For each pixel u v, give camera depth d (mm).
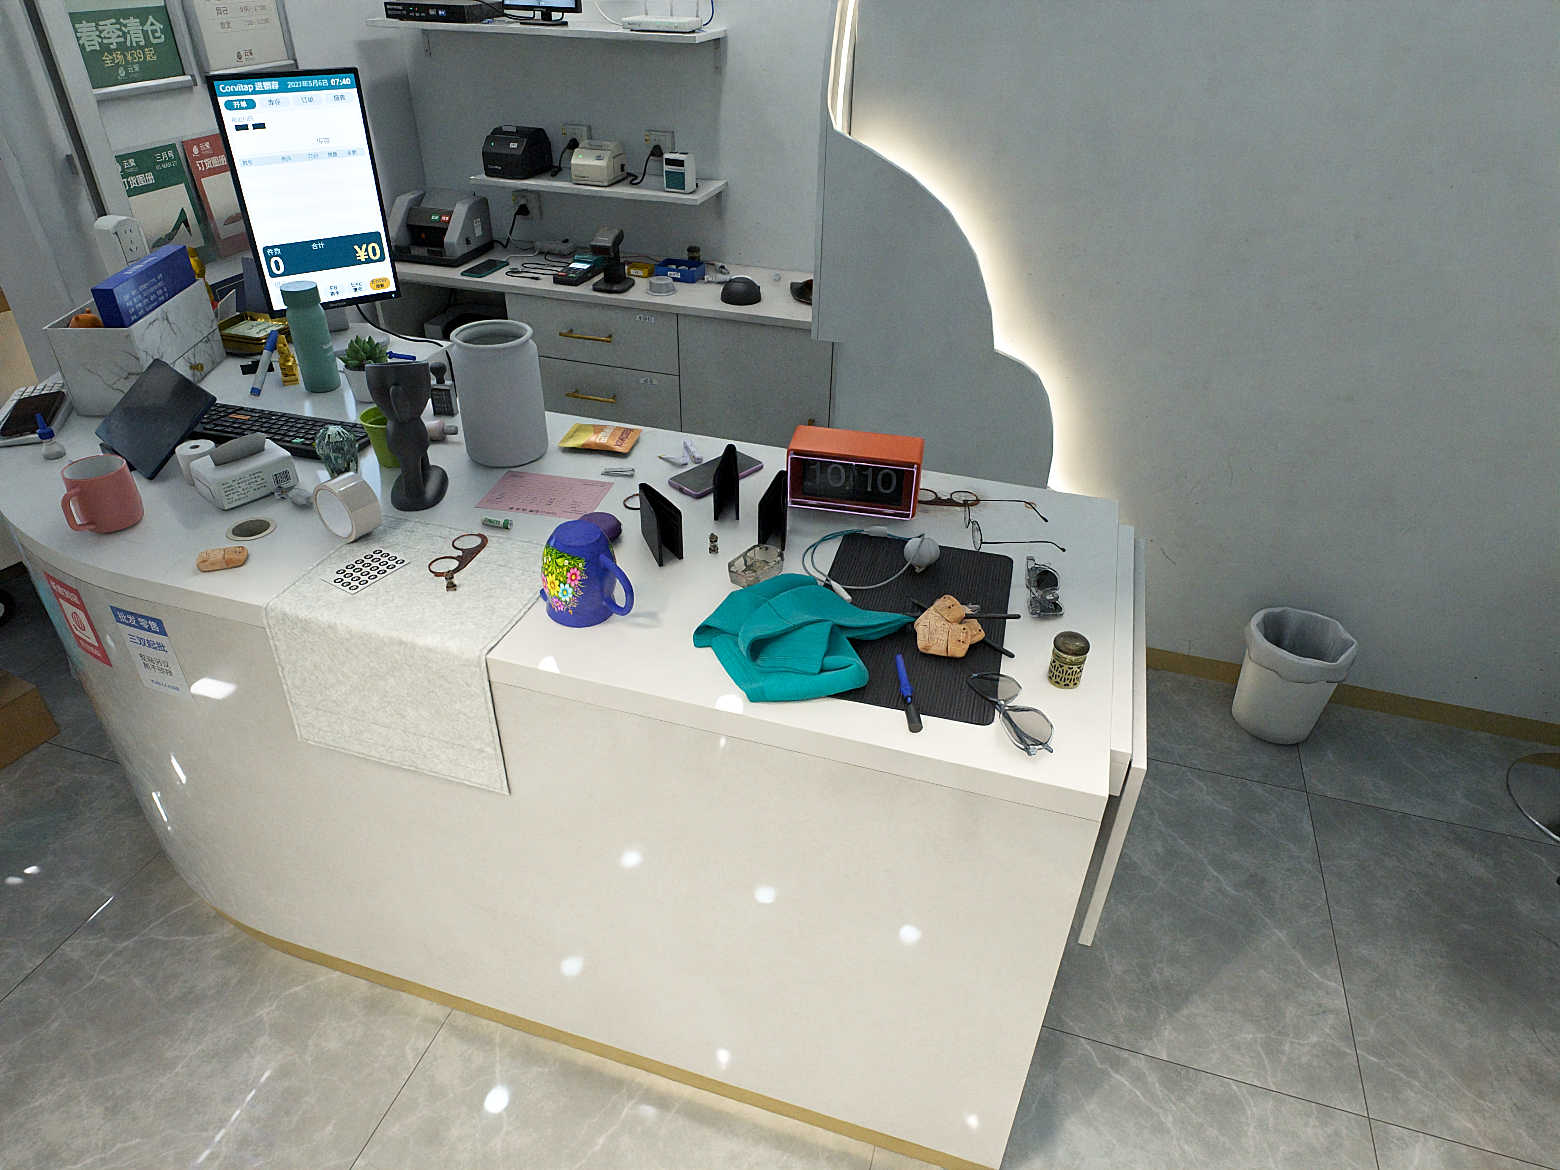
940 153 2170
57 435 1749
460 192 3137
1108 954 1936
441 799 1441
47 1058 1716
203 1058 1722
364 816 1528
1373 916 2022
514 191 3208
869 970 1350
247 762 1547
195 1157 1584
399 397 1458
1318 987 1883
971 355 2330
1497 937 1985
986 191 2183
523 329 1647
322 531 1493
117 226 1984
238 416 1786
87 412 1809
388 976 1823
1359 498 2291
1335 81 1889
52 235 2144
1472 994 1876
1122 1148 1626
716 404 2925
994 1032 1340
